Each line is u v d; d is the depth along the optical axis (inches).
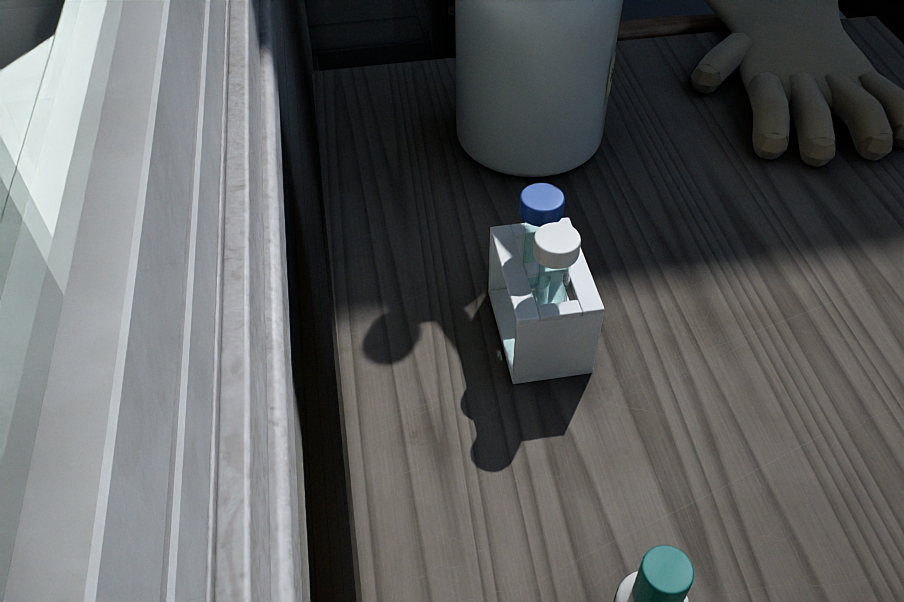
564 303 18.23
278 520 11.39
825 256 22.43
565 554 16.77
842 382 19.60
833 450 18.35
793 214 23.57
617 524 17.20
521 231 19.80
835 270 22.07
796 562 16.61
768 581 16.36
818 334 20.59
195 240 11.01
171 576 7.86
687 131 26.23
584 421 18.92
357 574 16.58
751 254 22.50
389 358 20.20
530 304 18.22
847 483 17.80
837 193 24.16
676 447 18.44
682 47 29.56
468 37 22.21
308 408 24.93
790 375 19.75
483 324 20.91
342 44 84.21
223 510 9.90
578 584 16.35
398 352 20.33
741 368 19.90
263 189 16.09
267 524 11.13
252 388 11.39
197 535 8.96
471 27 21.87
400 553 16.82
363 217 23.65
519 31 21.03
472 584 16.37
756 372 19.82
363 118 26.86
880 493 17.63
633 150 25.61
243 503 9.96
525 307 18.16
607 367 19.96
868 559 16.64
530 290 18.51
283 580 10.83
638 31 31.42
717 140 25.91
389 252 22.68
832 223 23.30
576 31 21.08
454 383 19.68
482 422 18.93
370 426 18.88
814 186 24.38
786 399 19.28
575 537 17.02
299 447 20.82
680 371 19.86
